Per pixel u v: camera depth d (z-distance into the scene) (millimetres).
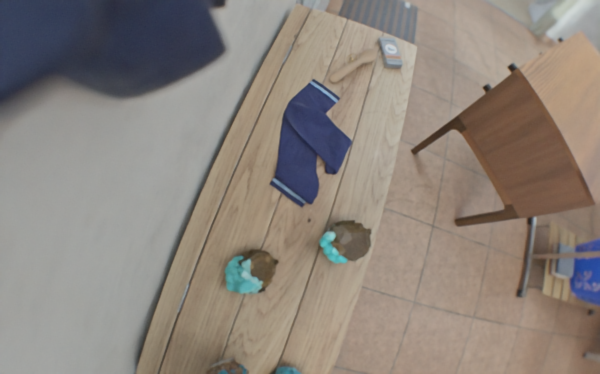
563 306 928
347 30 614
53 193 174
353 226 459
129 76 139
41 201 162
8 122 115
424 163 1050
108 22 95
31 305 163
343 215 497
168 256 473
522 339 883
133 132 261
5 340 129
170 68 151
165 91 292
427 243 968
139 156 288
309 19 615
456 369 846
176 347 415
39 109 137
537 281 955
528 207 615
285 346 433
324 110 546
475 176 1056
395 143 543
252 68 573
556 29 1255
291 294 455
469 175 1055
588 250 764
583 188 424
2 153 116
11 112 115
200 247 464
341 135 528
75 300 228
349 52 595
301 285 460
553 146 471
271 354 426
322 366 426
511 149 598
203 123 435
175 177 402
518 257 978
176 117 341
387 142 542
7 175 124
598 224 1063
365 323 881
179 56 145
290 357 427
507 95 535
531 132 516
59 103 154
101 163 226
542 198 556
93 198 228
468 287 933
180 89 323
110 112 215
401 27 1236
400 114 562
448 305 912
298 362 425
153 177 336
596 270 680
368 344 862
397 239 964
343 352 850
